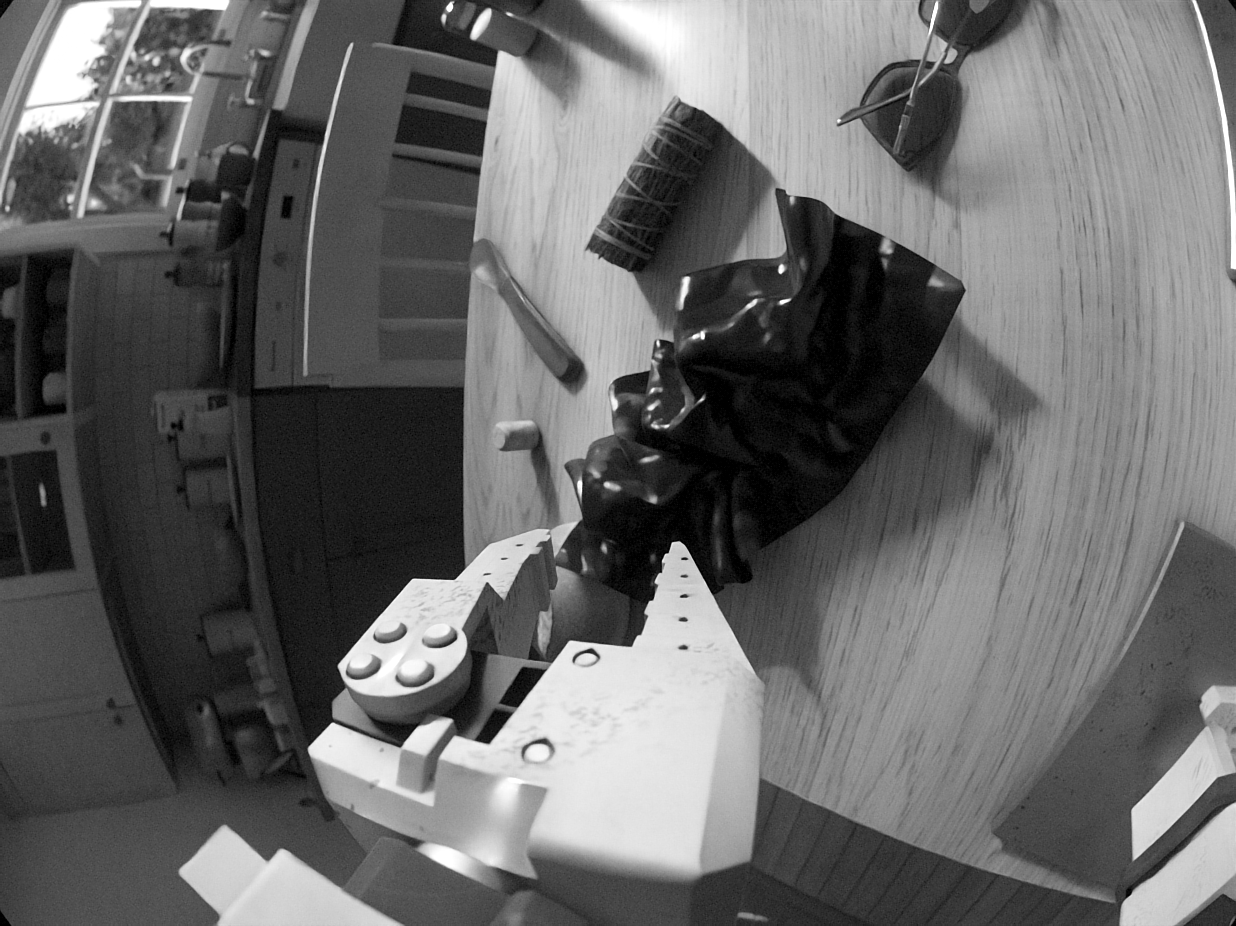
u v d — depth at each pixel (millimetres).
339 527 1149
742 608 265
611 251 264
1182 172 85
